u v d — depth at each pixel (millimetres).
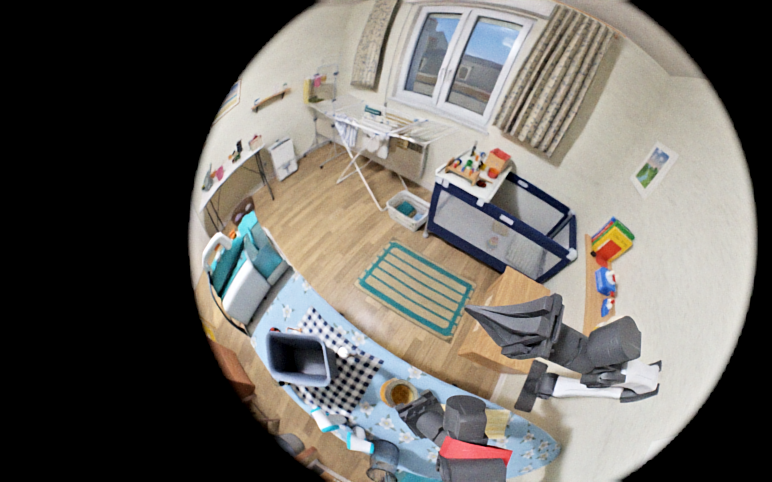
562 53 759
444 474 81
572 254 1243
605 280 665
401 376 421
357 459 391
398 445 263
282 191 1485
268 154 1246
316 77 950
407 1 575
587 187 1492
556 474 197
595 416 361
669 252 481
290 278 461
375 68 1225
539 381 429
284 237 1240
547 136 1250
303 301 425
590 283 710
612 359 144
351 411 288
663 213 583
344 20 665
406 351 1167
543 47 765
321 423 156
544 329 174
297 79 936
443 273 1663
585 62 724
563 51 743
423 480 230
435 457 264
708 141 220
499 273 1863
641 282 589
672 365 224
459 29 932
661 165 633
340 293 1231
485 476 80
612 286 657
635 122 911
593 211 1366
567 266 1368
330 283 1239
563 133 1154
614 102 907
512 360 960
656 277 511
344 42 1041
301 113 1422
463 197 1322
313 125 1776
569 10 406
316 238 1399
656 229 608
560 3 375
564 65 804
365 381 371
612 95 877
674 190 523
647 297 515
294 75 835
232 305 174
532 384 467
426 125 1715
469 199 1312
